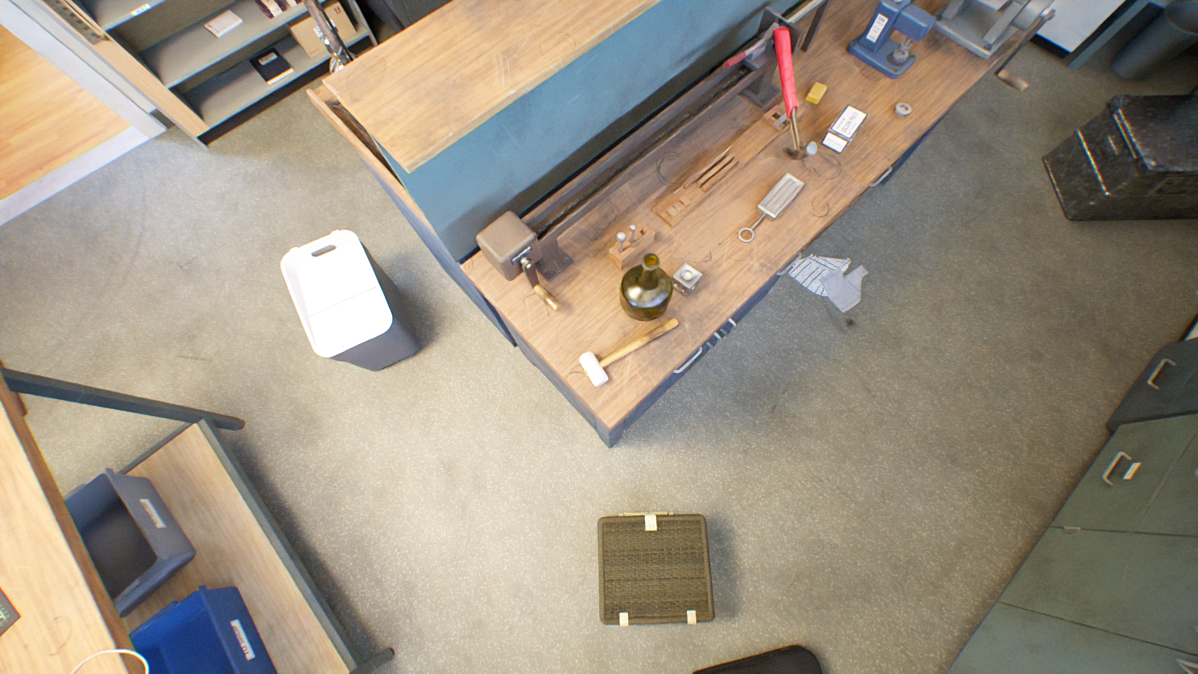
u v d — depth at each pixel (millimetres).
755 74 1215
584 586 1642
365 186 2248
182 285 2079
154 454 1627
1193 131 1847
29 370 1953
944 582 1627
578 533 1701
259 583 1481
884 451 1783
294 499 1758
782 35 1140
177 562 1454
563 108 1056
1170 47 2214
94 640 858
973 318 1963
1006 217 2129
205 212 2212
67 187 2275
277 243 2146
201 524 1545
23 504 942
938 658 1551
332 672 1396
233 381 1922
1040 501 1713
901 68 1357
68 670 842
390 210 2198
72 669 843
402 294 2046
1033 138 2280
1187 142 1829
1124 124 1871
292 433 1844
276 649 1418
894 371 1890
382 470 1789
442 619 1614
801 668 1481
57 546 914
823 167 1268
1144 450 1523
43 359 1969
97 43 1815
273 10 2165
